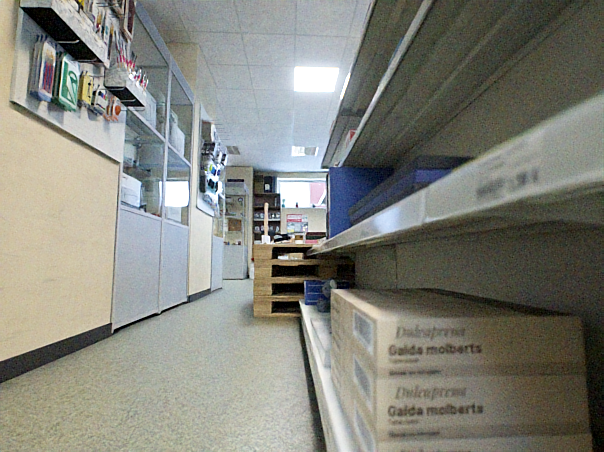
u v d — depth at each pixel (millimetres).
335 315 760
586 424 414
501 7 605
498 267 811
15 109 1238
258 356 1502
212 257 4487
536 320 425
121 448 764
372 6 932
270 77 4412
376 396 403
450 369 411
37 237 1350
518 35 681
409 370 407
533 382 416
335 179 1382
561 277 621
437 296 665
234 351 1585
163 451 751
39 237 1361
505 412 410
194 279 3628
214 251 4642
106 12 1816
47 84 1313
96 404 998
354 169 1391
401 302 575
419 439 401
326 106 5263
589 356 562
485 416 408
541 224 666
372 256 2064
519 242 736
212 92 4425
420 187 410
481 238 878
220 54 3904
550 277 647
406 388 406
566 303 609
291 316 2567
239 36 3587
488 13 620
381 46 1144
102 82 1782
